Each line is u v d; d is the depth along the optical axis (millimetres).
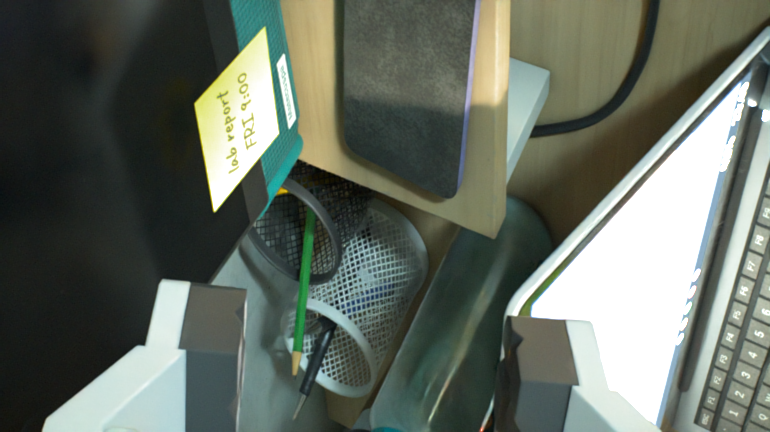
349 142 639
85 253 418
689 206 594
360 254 853
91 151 406
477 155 606
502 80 575
